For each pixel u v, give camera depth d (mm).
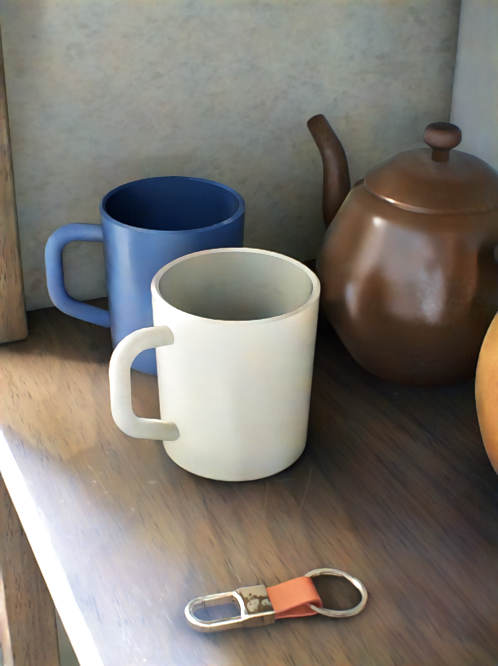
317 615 482
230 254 583
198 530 531
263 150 754
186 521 536
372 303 606
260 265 584
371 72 760
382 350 620
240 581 500
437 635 472
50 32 660
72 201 715
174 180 669
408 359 618
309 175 777
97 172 713
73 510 542
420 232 593
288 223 788
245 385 532
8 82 663
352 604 488
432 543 524
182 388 543
